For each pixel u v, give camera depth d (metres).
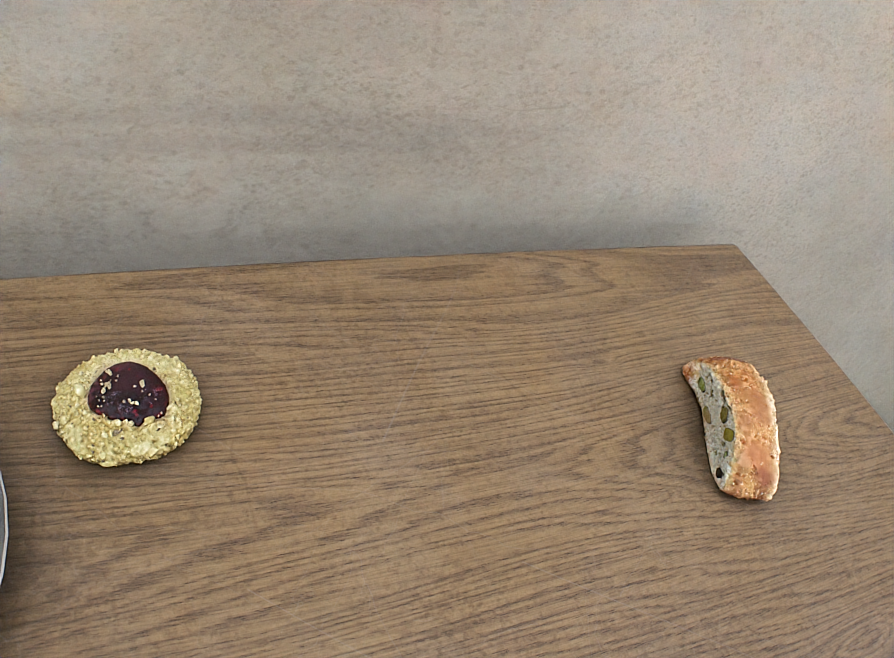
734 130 0.489
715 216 0.557
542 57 0.391
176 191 0.374
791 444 0.371
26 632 0.213
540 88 0.407
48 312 0.316
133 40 0.305
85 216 0.364
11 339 0.299
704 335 0.424
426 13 0.348
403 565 0.269
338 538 0.271
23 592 0.222
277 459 0.291
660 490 0.327
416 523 0.285
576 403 0.356
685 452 0.349
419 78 0.375
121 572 0.238
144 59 0.314
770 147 0.517
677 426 0.361
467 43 0.369
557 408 0.351
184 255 0.408
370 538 0.275
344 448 0.303
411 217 0.449
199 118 0.348
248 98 0.349
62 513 0.248
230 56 0.329
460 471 0.309
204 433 0.291
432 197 0.442
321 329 0.352
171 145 0.353
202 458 0.282
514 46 0.380
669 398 0.375
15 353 0.294
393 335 0.361
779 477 0.351
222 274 0.363
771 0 0.411
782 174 0.547
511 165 0.444
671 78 0.433
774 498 0.339
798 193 0.574
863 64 0.482
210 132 0.356
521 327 0.389
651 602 0.281
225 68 0.333
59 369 0.294
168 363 0.290
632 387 0.375
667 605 0.281
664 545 0.304
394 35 0.351
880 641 0.288
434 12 0.349
